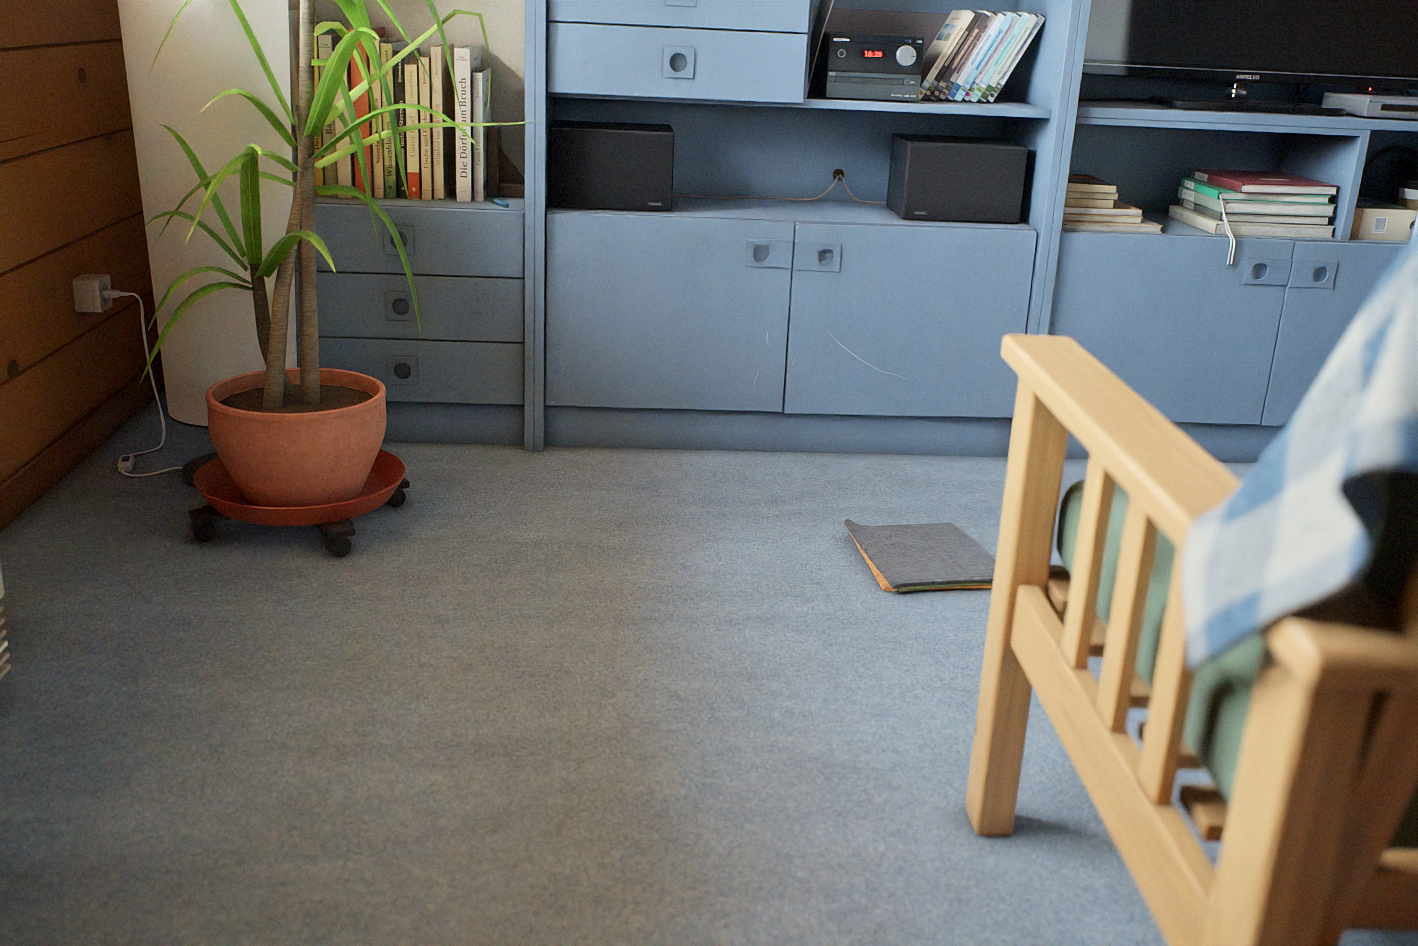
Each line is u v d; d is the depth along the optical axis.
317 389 2.223
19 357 2.276
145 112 2.192
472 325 2.630
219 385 2.238
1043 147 2.626
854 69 2.549
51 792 1.509
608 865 1.429
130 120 2.767
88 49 2.540
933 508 2.505
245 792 1.526
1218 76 2.731
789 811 1.541
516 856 1.437
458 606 2.013
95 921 1.307
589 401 2.696
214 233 2.133
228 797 1.516
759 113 2.856
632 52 2.479
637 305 2.637
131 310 2.798
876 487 2.601
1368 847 0.825
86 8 2.526
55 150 2.402
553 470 2.607
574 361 2.666
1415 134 2.957
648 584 2.120
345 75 2.543
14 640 1.846
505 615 1.991
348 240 2.561
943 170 2.653
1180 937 0.952
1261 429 2.830
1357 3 2.700
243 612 1.960
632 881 1.405
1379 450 0.644
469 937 1.310
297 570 2.109
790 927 1.347
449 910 1.348
